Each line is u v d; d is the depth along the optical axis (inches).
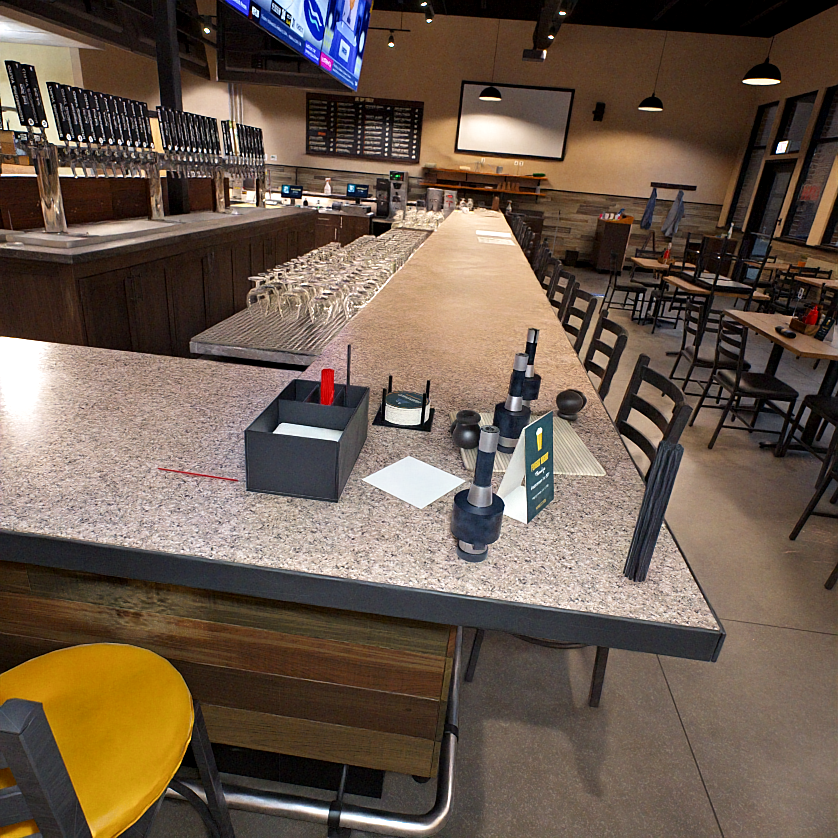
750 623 89.92
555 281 149.87
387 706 47.67
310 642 45.87
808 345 141.57
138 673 41.01
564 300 134.90
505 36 425.36
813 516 122.82
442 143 457.66
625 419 75.24
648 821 60.25
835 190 310.64
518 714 71.03
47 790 22.09
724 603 93.86
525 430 32.47
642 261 284.39
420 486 36.99
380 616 44.02
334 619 44.64
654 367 218.23
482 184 465.66
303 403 38.18
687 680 78.26
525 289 108.66
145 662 41.99
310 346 78.17
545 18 352.54
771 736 71.14
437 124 452.83
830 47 331.39
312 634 45.49
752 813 61.97
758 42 410.03
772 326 159.90
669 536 34.09
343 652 45.90
